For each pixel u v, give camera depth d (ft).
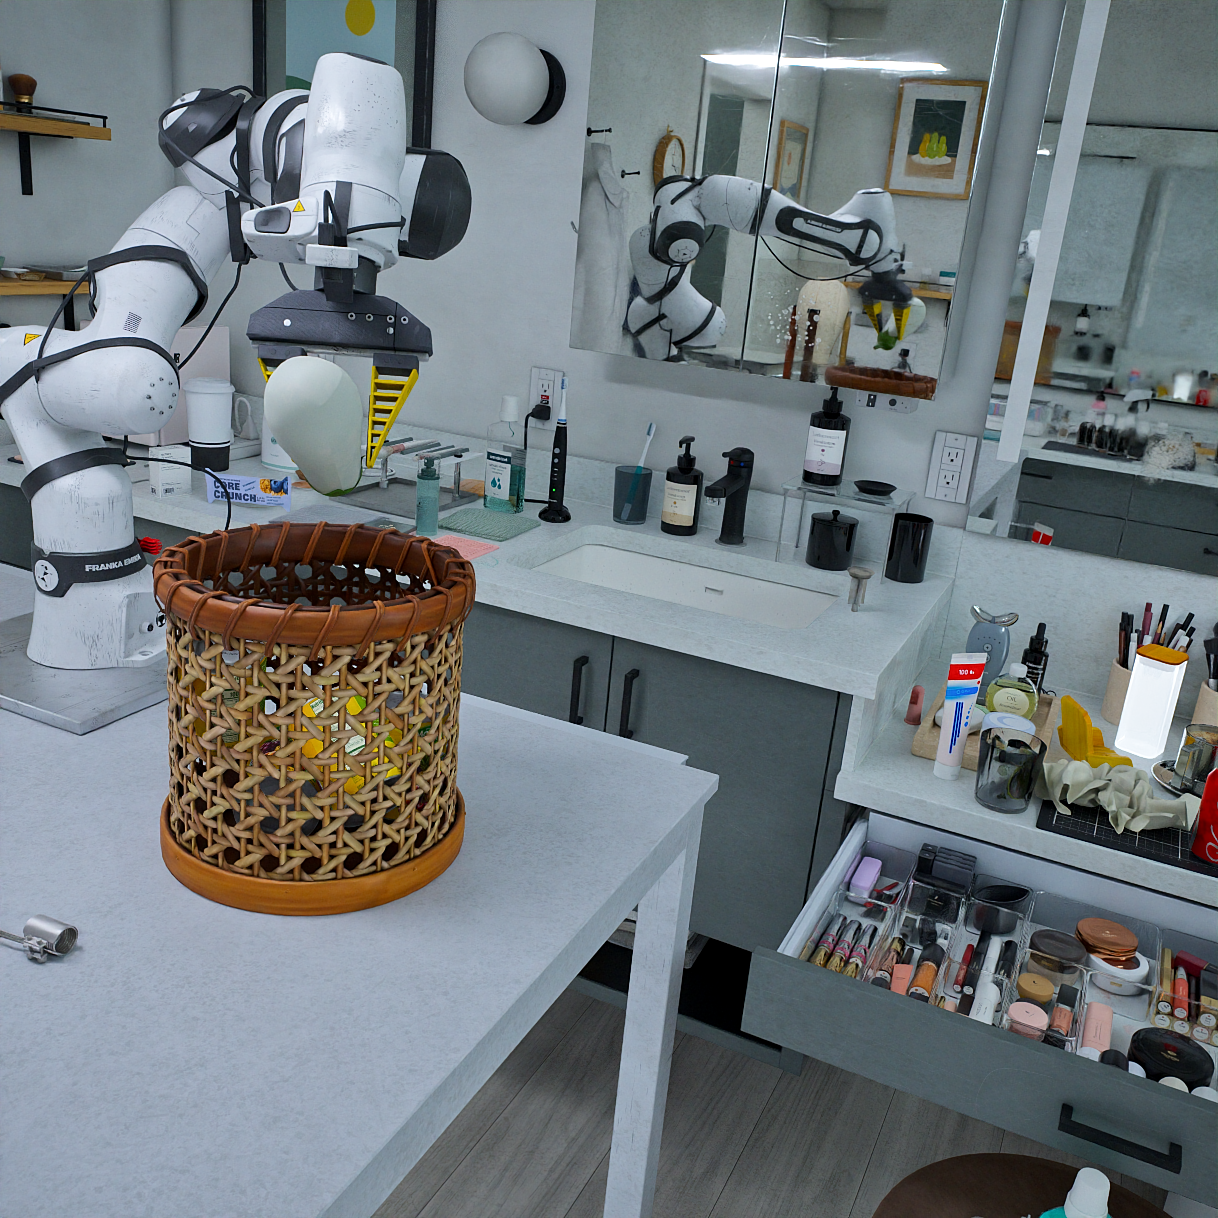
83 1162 2.402
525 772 4.233
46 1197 2.313
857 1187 6.241
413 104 7.324
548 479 7.624
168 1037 2.771
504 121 6.740
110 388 4.205
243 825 3.228
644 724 5.688
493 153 7.263
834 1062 4.100
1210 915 4.708
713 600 6.850
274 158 4.153
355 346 3.346
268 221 3.268
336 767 3.315
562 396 6.841
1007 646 6.066
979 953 4.680
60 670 4.574
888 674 5.284
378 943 3.192
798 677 5.208
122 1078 2.633
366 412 8.158
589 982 6.231
